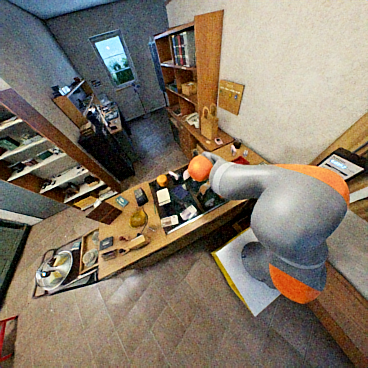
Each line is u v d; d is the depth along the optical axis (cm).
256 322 103.1
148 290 131.8
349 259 74.7
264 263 56.0
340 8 40.4
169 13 133.3
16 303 143.1
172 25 139.1
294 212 18.5
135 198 103.9
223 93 114.2
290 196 20.1
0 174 121.0
